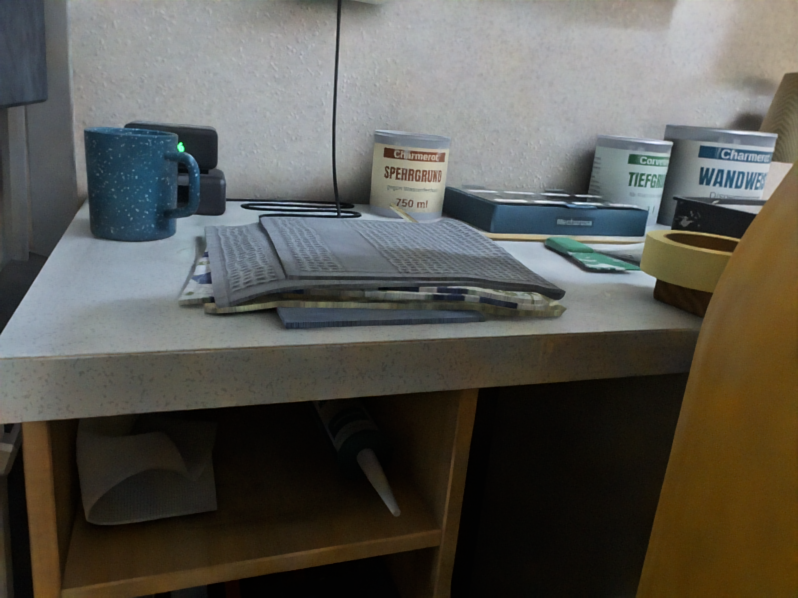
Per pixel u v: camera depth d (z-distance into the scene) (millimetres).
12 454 386
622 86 1019
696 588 181
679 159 956
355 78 872
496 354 423
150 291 441
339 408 629
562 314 479
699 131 928
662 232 549
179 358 350
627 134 1049
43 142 698
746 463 160
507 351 425
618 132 1042
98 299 415
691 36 1036
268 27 815
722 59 1070
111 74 771
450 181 965
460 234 620
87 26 748
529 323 450
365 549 510
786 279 176
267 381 372
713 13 1037
